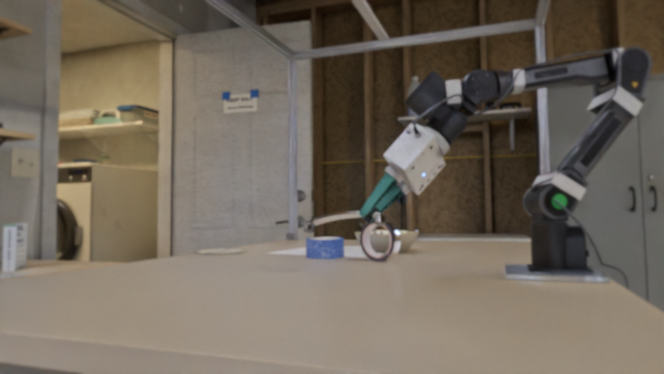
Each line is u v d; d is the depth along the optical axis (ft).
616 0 9.489
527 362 1.207
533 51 10.338
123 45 13.532
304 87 8.274
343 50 6.449
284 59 8.394
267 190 8.318
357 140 11.551
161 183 9.099
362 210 2.749
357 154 11.531
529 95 10.315
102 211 10.538
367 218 2.837
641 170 7.838
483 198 10.512
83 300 2.135
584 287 2.336
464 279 2.646
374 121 11.436
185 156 8.768
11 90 5.857
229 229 8.467
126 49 13.488
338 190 11.640
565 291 2.229
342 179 11.622
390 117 11.311
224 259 3.907
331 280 2.664
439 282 2.547
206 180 8.620
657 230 7.716
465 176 10.665
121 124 11.896
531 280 2.582
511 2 10.546
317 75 11.584
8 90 5.820
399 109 11.249
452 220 10.705
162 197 9.073
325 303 2.005
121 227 11.063
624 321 1.630
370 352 1.307
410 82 10.918
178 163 8.796
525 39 10.406
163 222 9.034
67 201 10.441
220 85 8.662
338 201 11.625
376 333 1.507
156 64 13.110
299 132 8.249
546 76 2.775
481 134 10.601
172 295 2.239
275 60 8.424
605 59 2.803
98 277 2.896
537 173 9.661
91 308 1.954
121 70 13.506
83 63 13.993
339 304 1.980
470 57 10.773
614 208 7.935
